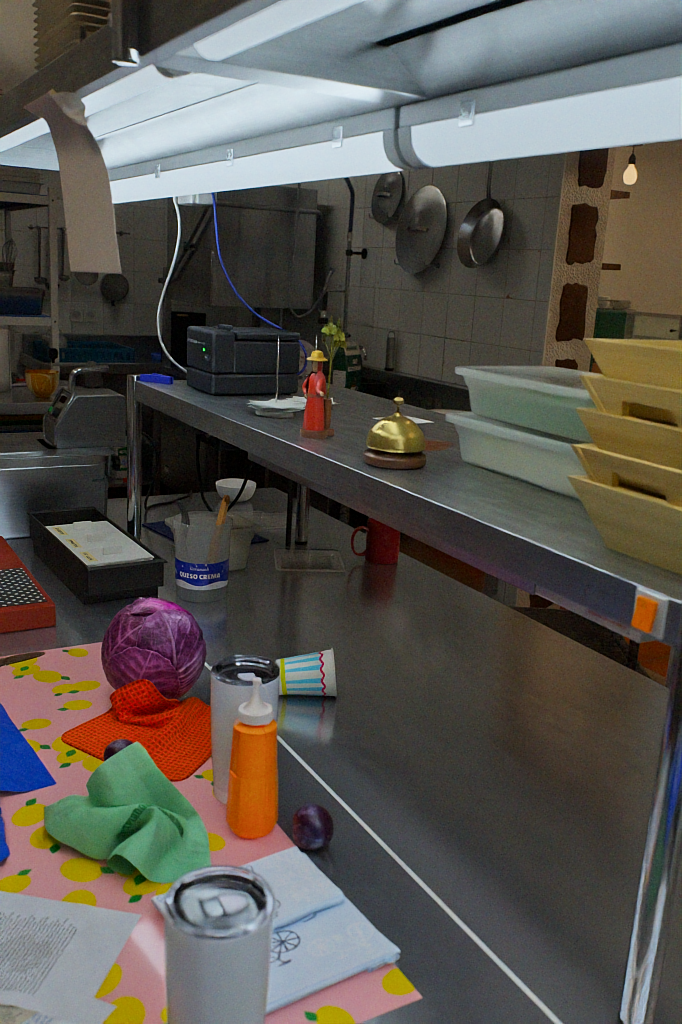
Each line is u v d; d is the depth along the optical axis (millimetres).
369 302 5000
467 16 781
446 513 1070
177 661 1389
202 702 1455
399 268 4728
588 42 727
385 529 2206
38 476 2247
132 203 5983
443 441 1497
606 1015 888
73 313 5962
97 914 983
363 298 5050
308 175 1199
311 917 988
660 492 876
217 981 719
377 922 997
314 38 861
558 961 955
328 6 637
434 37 842
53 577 2009
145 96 1257
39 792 1201
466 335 4296
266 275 5143
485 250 4063
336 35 870
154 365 5693
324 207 5341
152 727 1379
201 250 5078
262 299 5167
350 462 1289
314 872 1044
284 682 1486
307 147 1162
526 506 1094
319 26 846
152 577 1893
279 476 5453
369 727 1425
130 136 1608
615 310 4410
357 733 1404
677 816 804
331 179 5248
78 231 1155
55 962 912
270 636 1755
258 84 1122
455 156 934
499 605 1994
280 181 1280
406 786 1266
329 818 1105
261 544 2335
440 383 4388
